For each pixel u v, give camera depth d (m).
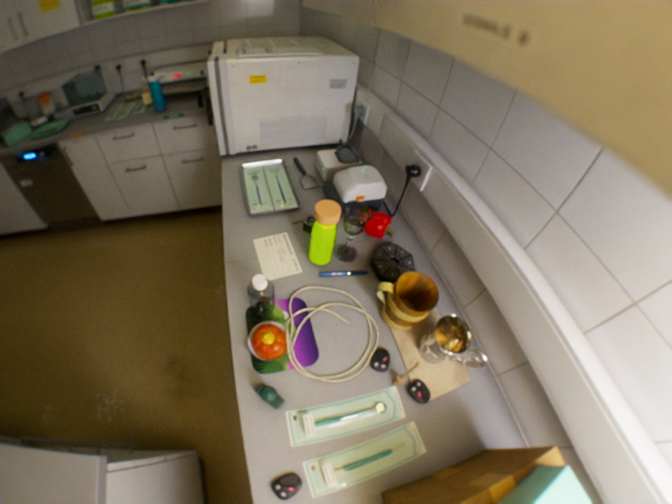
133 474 0.421
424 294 0.569
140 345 1.315
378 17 0.310
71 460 0.324
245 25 1.684
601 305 0.255
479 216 0.494
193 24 1.595
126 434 0.943
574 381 0.253
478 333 0.546
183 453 0.741
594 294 0.269
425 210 0.757
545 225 0.370
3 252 1.664
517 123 0.405
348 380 0.505
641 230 0.200
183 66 1.656
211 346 1.357
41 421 0.875
